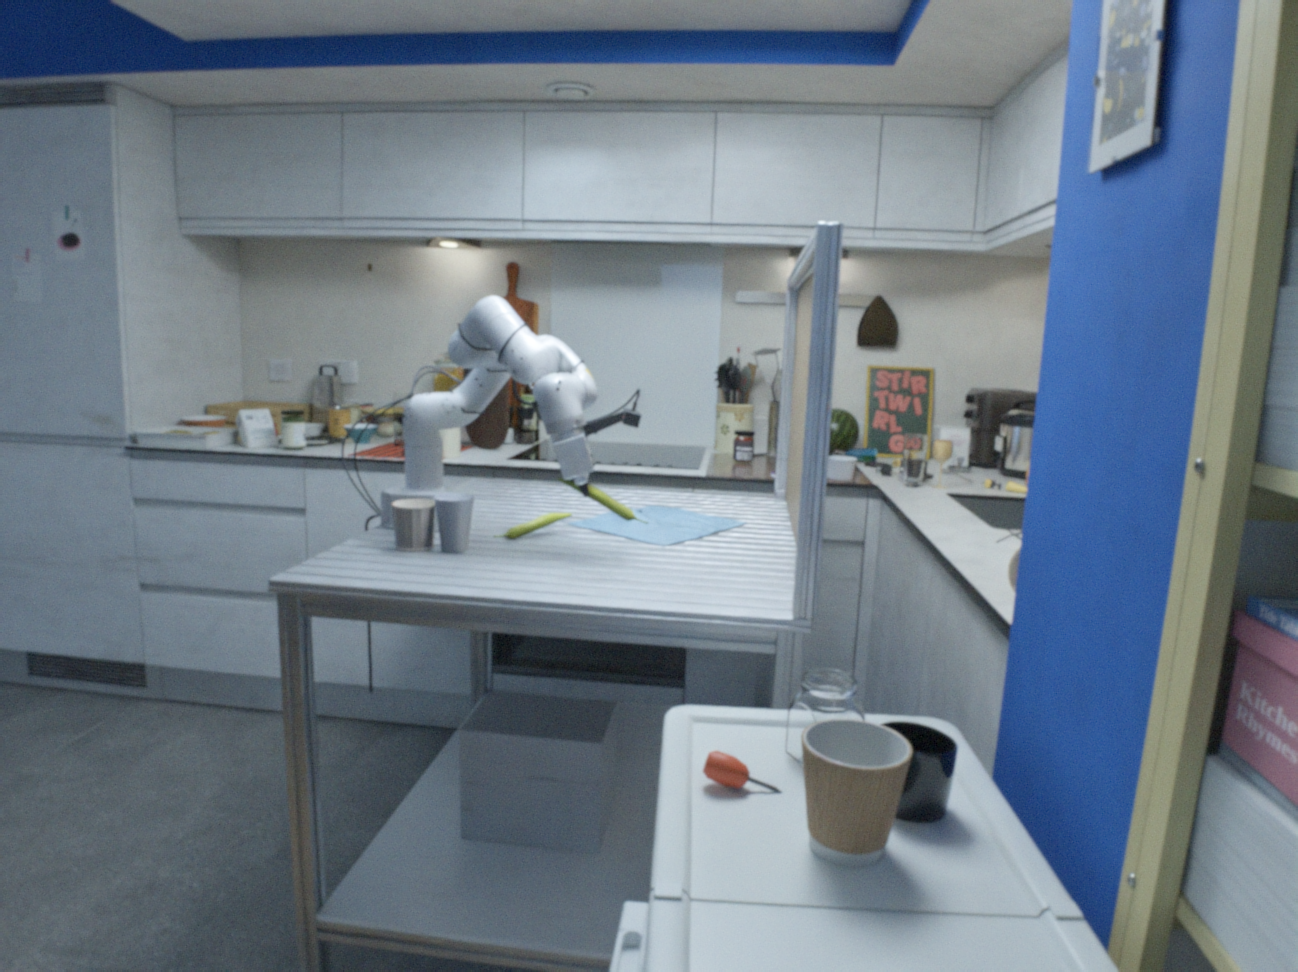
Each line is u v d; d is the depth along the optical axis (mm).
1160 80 715
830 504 2391
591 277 3001
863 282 2908
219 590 2667
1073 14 921
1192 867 636
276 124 2676
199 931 1735
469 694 2612
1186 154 668
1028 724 966
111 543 2667
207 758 2456
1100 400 820
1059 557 904
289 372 3183
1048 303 974
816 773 765
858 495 2393
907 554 1986
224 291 3061
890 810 762
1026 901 726
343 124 2652
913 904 721
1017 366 2897
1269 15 544
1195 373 645
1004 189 2301
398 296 3097
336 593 1359
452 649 2593
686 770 927
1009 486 2297
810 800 783
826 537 2408
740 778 893
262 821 2153
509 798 1707
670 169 2567
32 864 1912
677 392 3035
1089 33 874
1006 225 2321
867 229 2548
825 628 2452
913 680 1846
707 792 898
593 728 1726
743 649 1300
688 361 3013
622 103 2550
